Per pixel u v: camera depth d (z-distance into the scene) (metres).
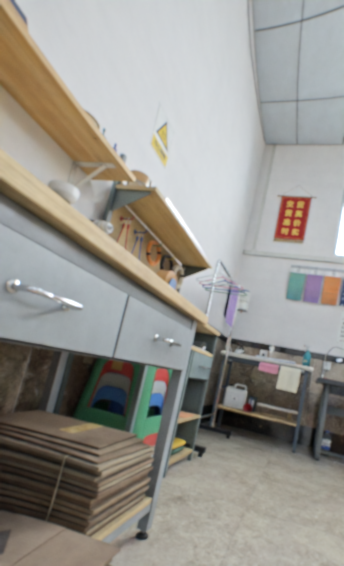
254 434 3.507
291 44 3.117
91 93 1.300
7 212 0.417
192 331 1.088
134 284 0.725
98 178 1.323
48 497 0.761
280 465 2.368
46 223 0.474
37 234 0.461
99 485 0.741
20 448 0.805
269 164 4.187
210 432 3.089
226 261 3.438
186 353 1.068
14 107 1.044
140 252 1.712
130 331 0.714
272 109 3.723
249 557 1.048
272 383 3.686
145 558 0.933
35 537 0.615
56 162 1.173
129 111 1.517
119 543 0.980
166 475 1.658
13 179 0.386
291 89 3.459
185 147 2.107
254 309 3.912
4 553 0.578
